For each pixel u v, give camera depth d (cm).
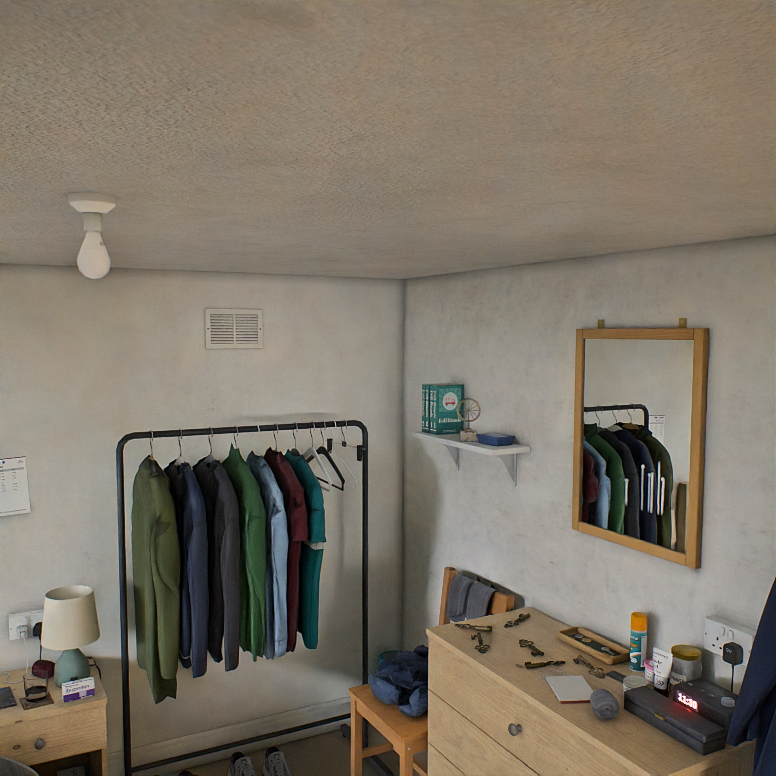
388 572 360.0
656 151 104.0
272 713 337.1
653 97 80.2
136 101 82.1
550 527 268.2
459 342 314.6
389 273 319.2
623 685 210.9
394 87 77.3
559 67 71.3
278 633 279.1
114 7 58.2
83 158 109.0
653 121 89.2
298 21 60.9
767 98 80.2
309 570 292.0
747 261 196.4
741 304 198.4
